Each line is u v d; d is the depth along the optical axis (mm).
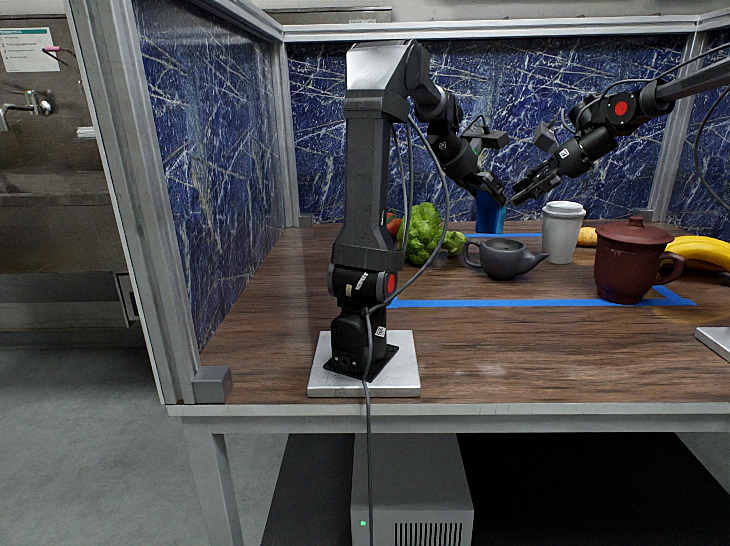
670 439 1258
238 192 892
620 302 818
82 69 425
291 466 1195
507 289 894
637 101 744
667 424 586
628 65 1206
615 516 1034
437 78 1227
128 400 1836
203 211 711
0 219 1433
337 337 585
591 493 1095
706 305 809
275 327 765
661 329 731
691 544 967
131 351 2197
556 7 1678
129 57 432
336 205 1368
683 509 1048
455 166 881
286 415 579
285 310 826
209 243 734
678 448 1226
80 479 1456
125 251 496
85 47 418
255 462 1509
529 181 967
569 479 1136
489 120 1266
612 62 1204
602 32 1143
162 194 496
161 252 495
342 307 603
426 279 951
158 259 499
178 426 1683
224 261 805
